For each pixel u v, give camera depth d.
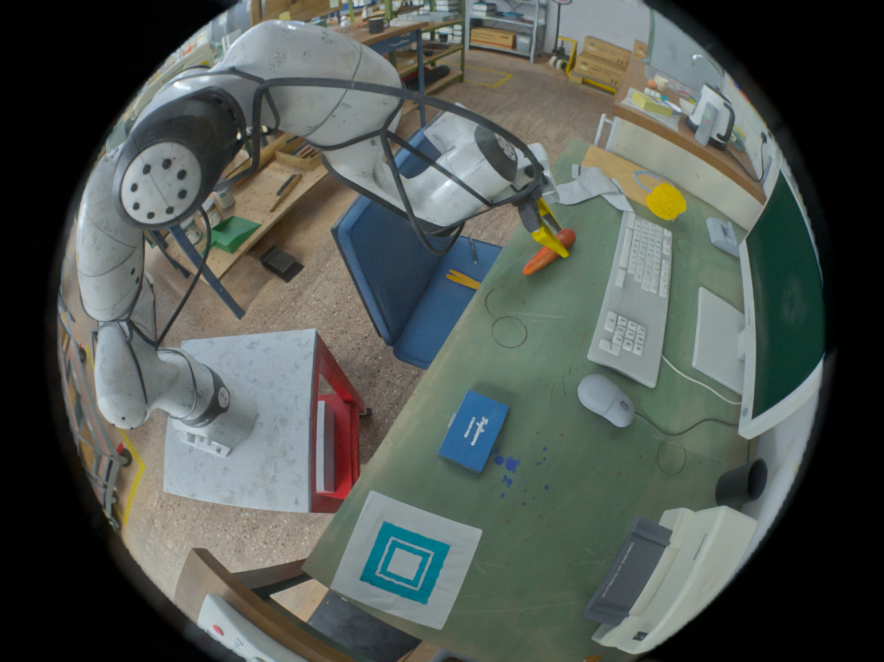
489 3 2.870
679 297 0.639
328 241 1.715
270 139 1.974
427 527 0.445
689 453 0.477
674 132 0.742
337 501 0.729
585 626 0.347
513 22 2.842
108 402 0.263
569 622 0.356
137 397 0.302
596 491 0.462
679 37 0.879
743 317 0.600
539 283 0.653
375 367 1.371
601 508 0.448
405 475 0.484
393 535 0.439
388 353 1.401
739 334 0.570
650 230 0.707
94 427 0.929
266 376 0.682
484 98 2.580
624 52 2.506
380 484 0.477
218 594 0.261
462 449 0.487
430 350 0.896
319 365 0.748
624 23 2.334
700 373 0.551
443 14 2.163
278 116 0.216
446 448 0.488
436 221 0.480
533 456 0.495
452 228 0.503
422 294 0.991
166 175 0.156
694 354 0.563
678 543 0.346
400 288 0.830
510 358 0.576
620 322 0.584
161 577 0.790
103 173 0.148
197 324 1.479
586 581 0.391
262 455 0.598
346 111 0.247
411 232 0.805
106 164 0.148
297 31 0.177
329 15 3.862
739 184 0.704
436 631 0.362
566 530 0.436
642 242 0.686
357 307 1.511
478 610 0.379
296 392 0.665
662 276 0.641
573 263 0.678
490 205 0.465
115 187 0.135
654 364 0.548
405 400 1.303
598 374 0.533
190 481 0.557
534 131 2.282
